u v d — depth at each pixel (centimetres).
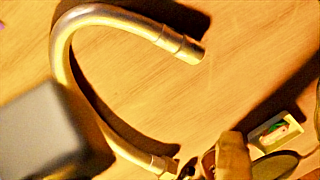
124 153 42.9
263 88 42.9
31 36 31.9
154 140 46.0
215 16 34.2
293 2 34.7
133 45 34.8
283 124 47.7
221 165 18.9
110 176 50.0
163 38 31.9
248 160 19.5
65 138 6.9
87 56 34.7
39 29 31.5
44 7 30.1
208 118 44.9
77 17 29.3
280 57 39.7
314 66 41.9
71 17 29.3
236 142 20.6
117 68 36.5
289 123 48.8
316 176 60.3
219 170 18.7
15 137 7.1
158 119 43.2
